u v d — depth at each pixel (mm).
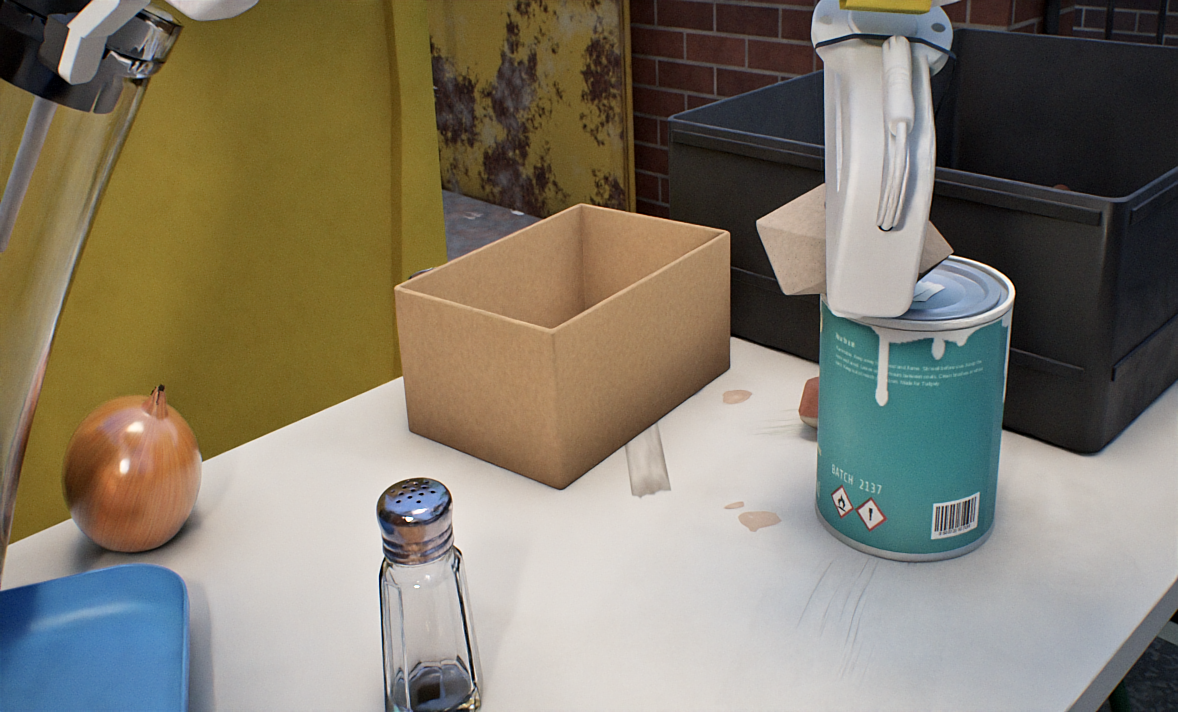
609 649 553
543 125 3460
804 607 573
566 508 671
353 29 1122
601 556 624
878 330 567
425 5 1137
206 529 674
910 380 568
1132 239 648
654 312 734
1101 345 661
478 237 3455
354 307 1206
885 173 437
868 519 604
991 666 525
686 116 887
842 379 594
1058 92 1095
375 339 1231
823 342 610
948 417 573
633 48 3325
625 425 731
